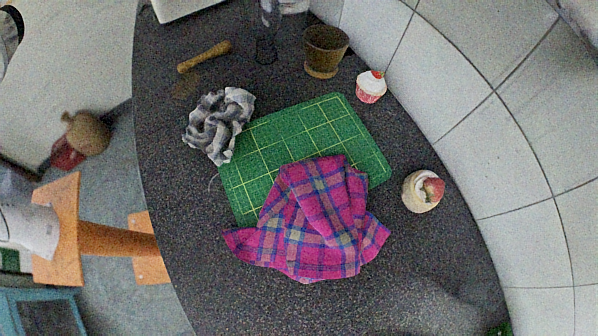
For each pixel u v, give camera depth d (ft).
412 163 1.295
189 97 1.466
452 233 1.114
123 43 3.185
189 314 0.929
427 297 0.969
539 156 0.589
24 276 1.865
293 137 1.338
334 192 1.144
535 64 0.464
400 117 1.430
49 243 1.080
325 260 1.029
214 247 1.086
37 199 1.306
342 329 0.923
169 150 1.301
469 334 0.824
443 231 1.122
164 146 1.311
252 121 1.378
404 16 1.047
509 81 0.637
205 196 1.194
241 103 1.224
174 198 1.182
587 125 0.284
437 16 0.842
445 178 1.258
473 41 0.728
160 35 1.809
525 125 0.631
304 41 1.289
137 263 3.265
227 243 1.012
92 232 1.728
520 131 0.670
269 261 1.041
